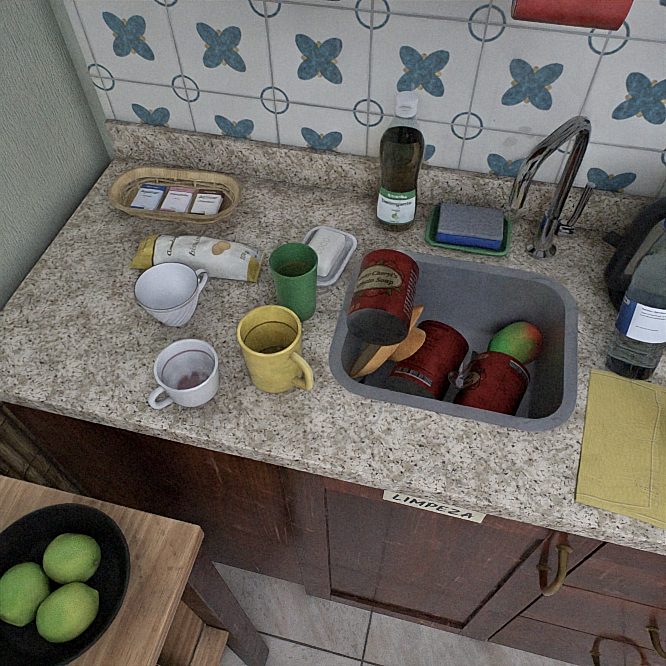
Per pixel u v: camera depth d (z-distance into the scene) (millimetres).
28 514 611
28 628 586
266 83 896
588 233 945
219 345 823
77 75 980
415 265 848
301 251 803
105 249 937
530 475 704
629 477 699
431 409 757
